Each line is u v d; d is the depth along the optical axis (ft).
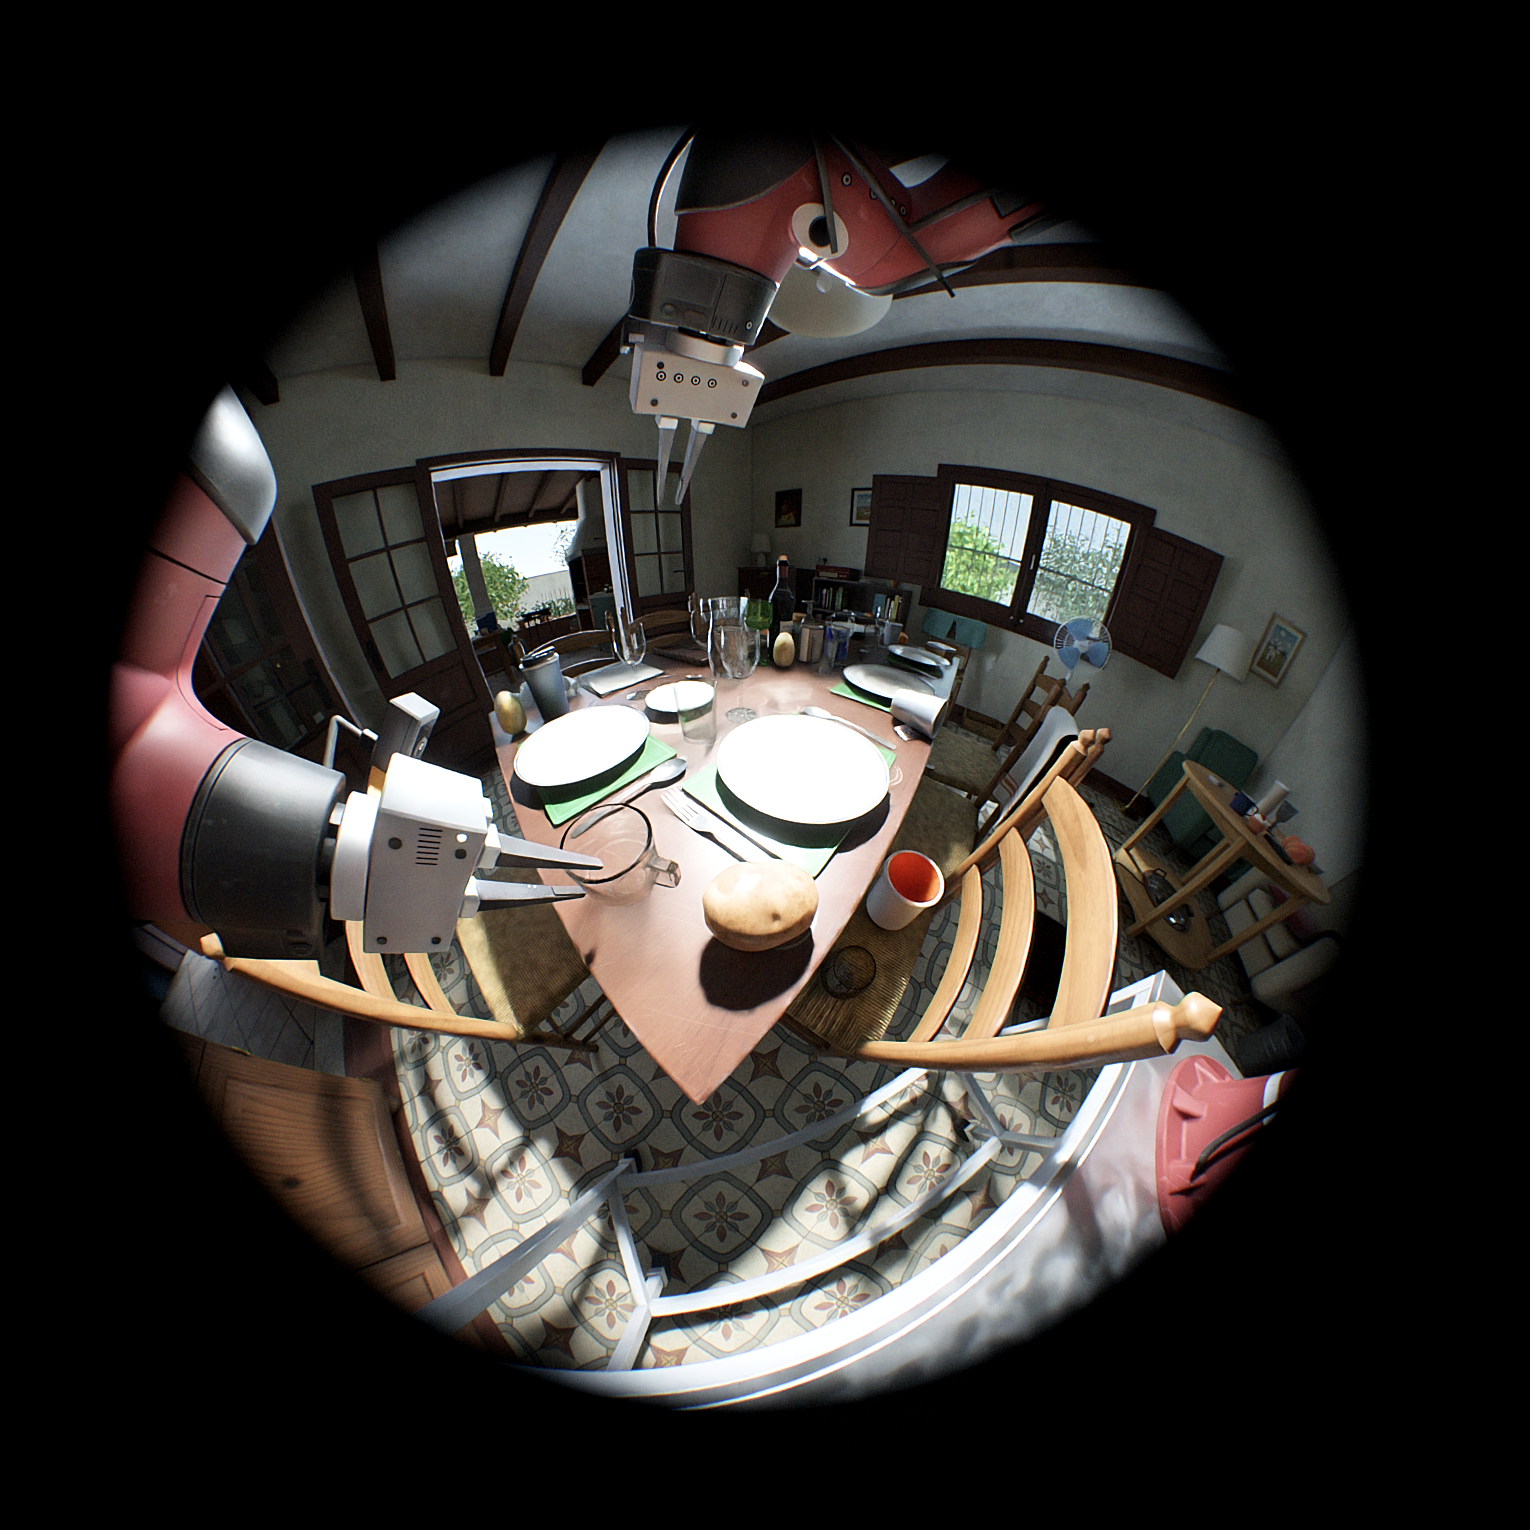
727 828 1.084
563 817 1.088
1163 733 2.916
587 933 0.731
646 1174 0.807
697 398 0.445
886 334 1.853
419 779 0.301
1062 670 4.716
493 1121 1.030
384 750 0.335
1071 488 2.479
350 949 0.473
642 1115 1.427
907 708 1.606
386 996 0.487
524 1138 1.007
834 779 1.253
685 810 1.160
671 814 1.142
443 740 4.570
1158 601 2.052
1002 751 5.836
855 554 7.357
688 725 1.719
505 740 1.655
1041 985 1.665
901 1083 1.237
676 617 4.076
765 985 0.637
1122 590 2.669
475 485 5.888
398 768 0.274
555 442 3.604
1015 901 0.850
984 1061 0.414
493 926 1.546
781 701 1.980
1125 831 3.255
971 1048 0.485
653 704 1.814
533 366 2.104
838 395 4.292
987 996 0.642
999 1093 1.171
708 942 0.737
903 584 6.892
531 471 6.757
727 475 7.182
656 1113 1.457
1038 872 3.088
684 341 0.280
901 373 2.849
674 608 8.033
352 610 2.141
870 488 5.824
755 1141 1.291
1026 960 0.596
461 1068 1.313
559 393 2.877
